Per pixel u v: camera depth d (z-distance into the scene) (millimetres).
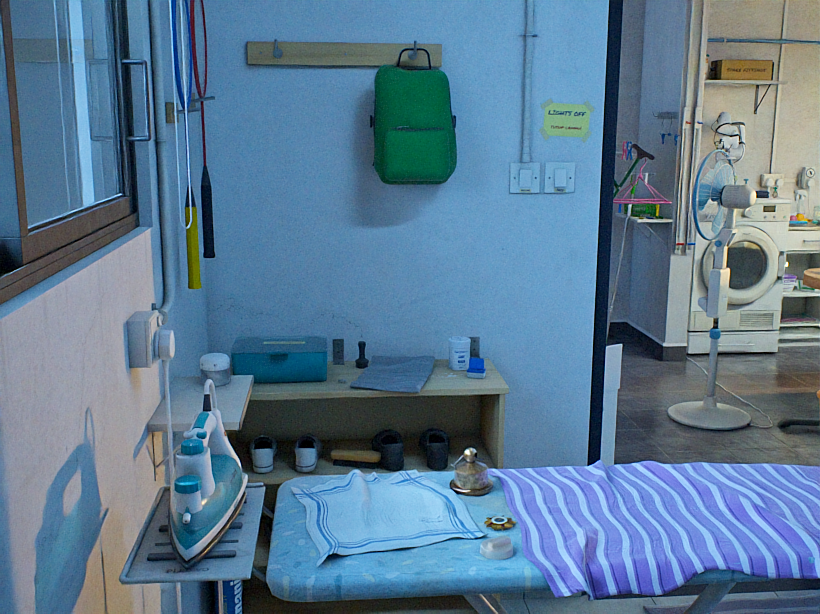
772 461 3959
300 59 2409
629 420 4493
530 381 2672
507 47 2467
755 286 5645
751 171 6141
